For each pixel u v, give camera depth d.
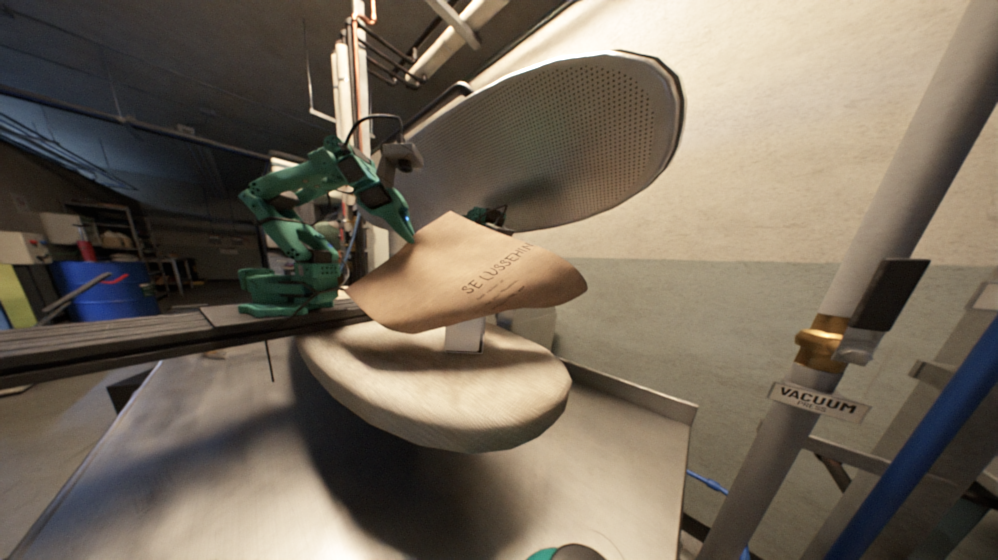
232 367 0.562
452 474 0.310
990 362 0.186
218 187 4.846
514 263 0.270
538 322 0.844
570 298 0.310
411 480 0.299
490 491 0.290
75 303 2.393
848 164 0.483
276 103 2.344
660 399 0.458
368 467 0.314
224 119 2.681
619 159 0.319
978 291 0.179
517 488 0.295
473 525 0.251
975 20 0.173
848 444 0.528
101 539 0.223
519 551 0.231
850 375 0.514
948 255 0.426
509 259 0.275
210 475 0.292
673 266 0.704
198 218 5.579
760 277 0.587
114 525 0.235
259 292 0.338
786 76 0.521
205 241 5.740
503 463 0.331
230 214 5.924
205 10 1.463
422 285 0.263
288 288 0.339
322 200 1.506
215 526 0.239
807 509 0.583
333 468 0.310
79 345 0.210
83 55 1.864
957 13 0.395
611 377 0.519
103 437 0.340
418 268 0.290
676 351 0.726
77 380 1.438
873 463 0.256
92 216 3.306
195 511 0.251
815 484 0.569
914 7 0.418
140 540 0.224
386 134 2.827
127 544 0.221
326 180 0.313
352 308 0.411
